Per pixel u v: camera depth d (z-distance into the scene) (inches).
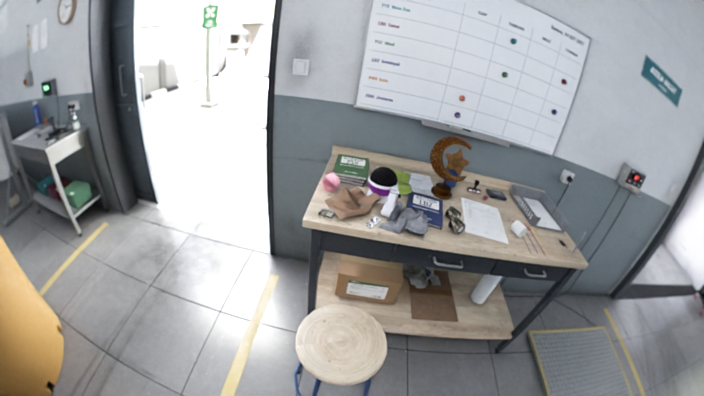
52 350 28.21
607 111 44.08
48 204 58.70
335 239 41.29
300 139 57.94
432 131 54.02
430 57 45.45
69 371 29.67
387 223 40.27
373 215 41.82
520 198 51.81
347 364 30.10
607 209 58.00
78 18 38.64
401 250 41.24
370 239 40.60
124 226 73.16
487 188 57.40
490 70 44.99
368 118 54.02
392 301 59.09
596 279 73.79
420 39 43.78
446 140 45.82
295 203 67.44
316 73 49.77
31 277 41.57
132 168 79.97
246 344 52.89
